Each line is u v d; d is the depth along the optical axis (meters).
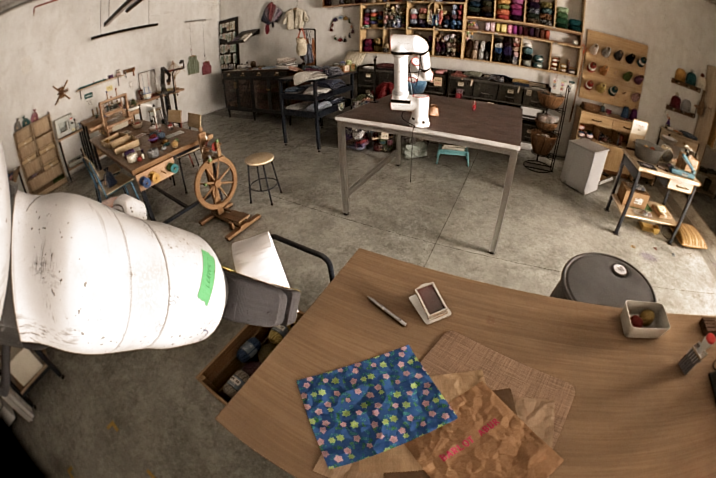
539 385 0.489
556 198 3.047
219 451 0.743
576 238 2.387
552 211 2.803
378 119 2.198
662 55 2.947
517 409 0.443
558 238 2.396
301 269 1.992
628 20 2.990
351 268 0.833
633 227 2.503
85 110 3.051
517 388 0.490
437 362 0.564
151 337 0.085
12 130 1.446
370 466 0.342
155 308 0.087
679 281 1.717
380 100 2.816
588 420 0.385
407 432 0.409
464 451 0.369
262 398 0.442
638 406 0.372
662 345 0.501
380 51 4.467
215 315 0.134
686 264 1.885
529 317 0.672
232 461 0.719
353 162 3.709
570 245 2.300
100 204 0.078
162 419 0.764
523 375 0.518
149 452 0.546
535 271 2.035
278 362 0.531
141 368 0.977
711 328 0.460
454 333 0.637
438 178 3.393
